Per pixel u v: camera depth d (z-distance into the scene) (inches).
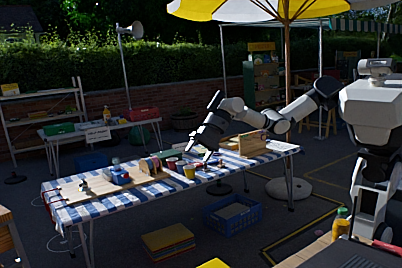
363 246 33.68
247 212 94.07
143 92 235.40
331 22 164.49
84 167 145.28
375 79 41.87
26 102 189.24
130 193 69.65
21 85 200.89
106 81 231.74
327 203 107.70
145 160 78.42
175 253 83.70
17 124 172.37
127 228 100.72
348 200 108.48
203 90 267.26
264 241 88.01
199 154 95.46
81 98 190.38
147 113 156.63
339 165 143.94
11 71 196.55
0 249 42.23
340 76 318.15
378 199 47.22
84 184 70.88
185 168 76.97
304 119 255.24
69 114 188.86
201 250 85.97
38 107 195.01
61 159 186.89
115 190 70.45
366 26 186.53
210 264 39.79
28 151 196.68
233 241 89.27
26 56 201.31
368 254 32.17
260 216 98.63
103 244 91.94
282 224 96.44
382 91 40.77
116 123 153.13
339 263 31.24
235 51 304.07
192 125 237.28
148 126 243.86
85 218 59.63
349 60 355.41
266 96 260.49
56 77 213.46
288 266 39.09
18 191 138.69
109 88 235.04
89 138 140.24
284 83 261.96
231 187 125.21
